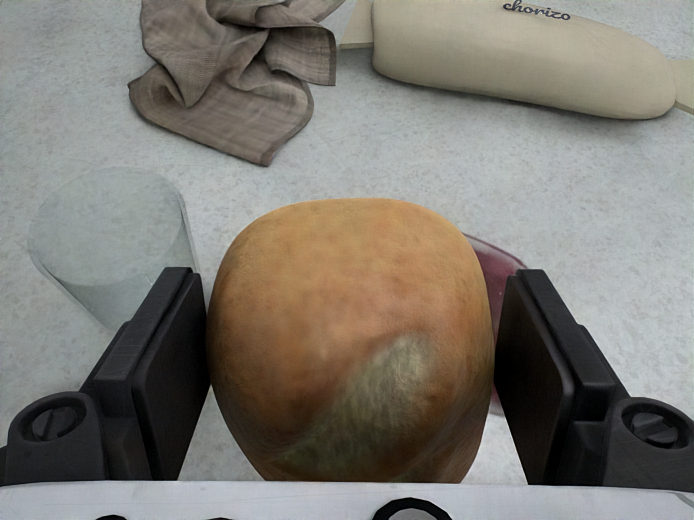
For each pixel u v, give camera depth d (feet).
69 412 0.275
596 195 1.099
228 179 1.096
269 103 1.212
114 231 1.020
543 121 1.212
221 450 0.811
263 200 1.069
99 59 1.284
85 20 1.363
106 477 0.243
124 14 1.381
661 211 1.081
